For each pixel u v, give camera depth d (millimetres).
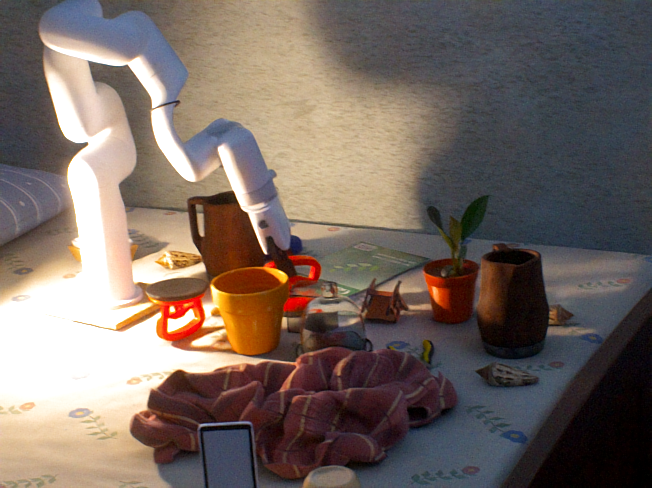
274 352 3128
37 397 3028
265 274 3175
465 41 3612
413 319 3231
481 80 3625
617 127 3525
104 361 3148
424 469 2649
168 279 3249
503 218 3707
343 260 3547
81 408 2966
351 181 3844
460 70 3639
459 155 3705
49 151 4190
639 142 3514
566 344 3070
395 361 2850
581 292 3302
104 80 4050
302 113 3843
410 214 3805
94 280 3344
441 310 3190
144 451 2780
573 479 2695
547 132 3597
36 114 4171
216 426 2479
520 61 3572
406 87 3708
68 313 3339
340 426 2710
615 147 3541
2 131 4235
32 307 3426
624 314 3206
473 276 3167
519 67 3577
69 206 3929
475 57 3614
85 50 3121
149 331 3262
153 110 3193
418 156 3750
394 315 3204
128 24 3110
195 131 3984
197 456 2744
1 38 4144
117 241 3323
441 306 3185
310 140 3856
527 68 3570
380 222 3845
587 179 3592
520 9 3535
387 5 3665
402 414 2708
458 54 3629
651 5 3409
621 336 2947
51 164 4201
